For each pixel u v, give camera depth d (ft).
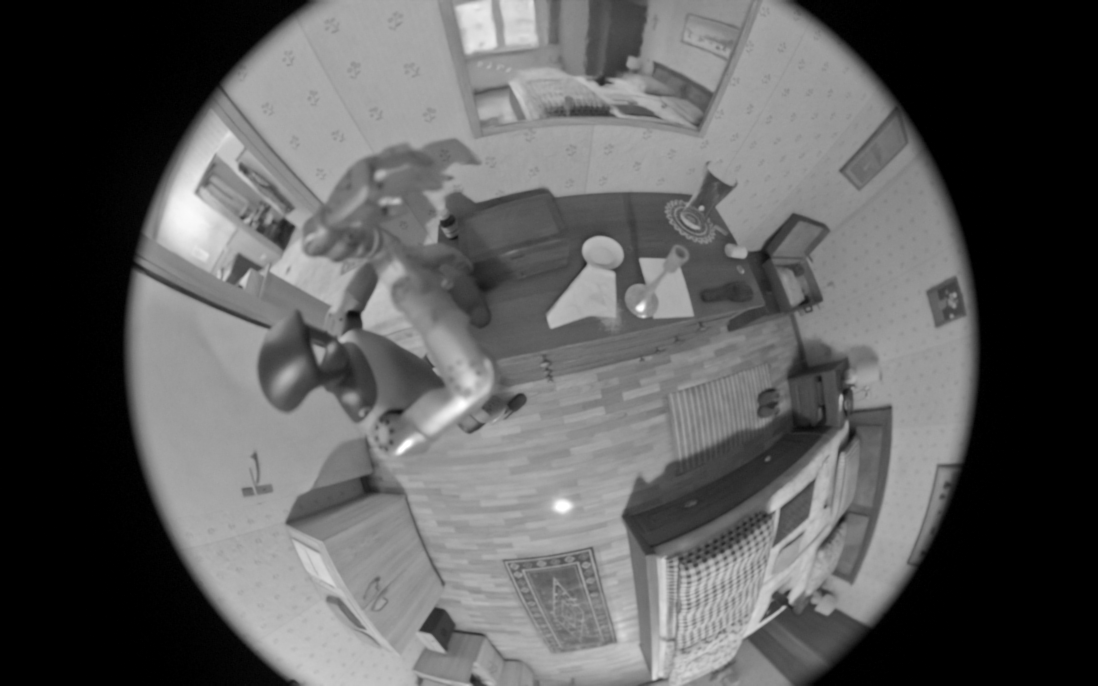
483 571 3.811
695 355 4.822
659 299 1.947
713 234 2.116
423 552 3.598
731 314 2.373
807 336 4.408
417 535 3.748
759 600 1.772
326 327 1.121
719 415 4.512
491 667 2.054
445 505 4.199
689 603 1.708
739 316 4.397
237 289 1.348
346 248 0.784
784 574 1.877
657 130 1.383
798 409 4.101
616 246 1.985
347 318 1.182
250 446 1.294
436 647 2.020
